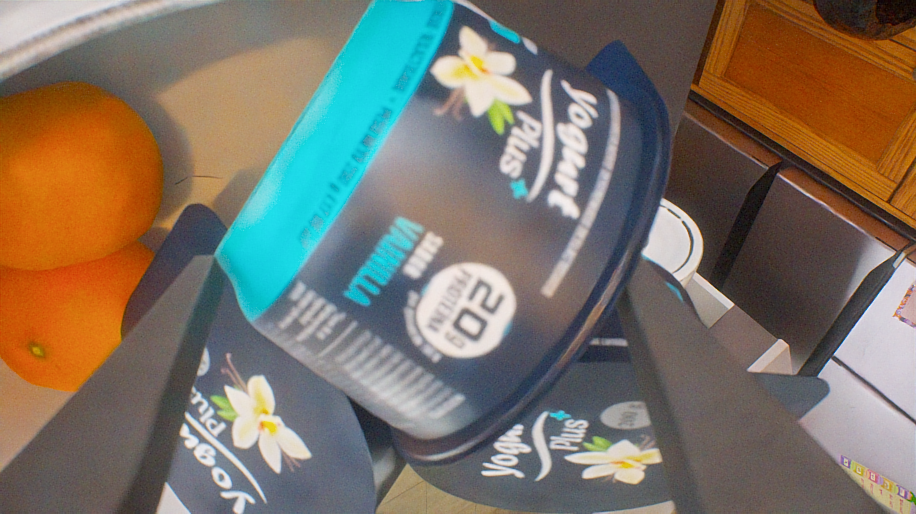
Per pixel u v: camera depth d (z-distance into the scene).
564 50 0.390
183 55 0.224
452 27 0.120
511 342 0.116
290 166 0.112
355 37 0.117
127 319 0.205
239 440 0.195
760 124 1.794
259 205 0.115
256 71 0.243
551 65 0.130
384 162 0.108
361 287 0.113
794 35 1.620
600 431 0.183
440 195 0.110
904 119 1.470
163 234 0.265
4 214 0.168
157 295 0.193
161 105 0.231
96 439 0.095
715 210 1.938
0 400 0.226
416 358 0.119
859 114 1.557
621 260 0.114
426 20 0.121
